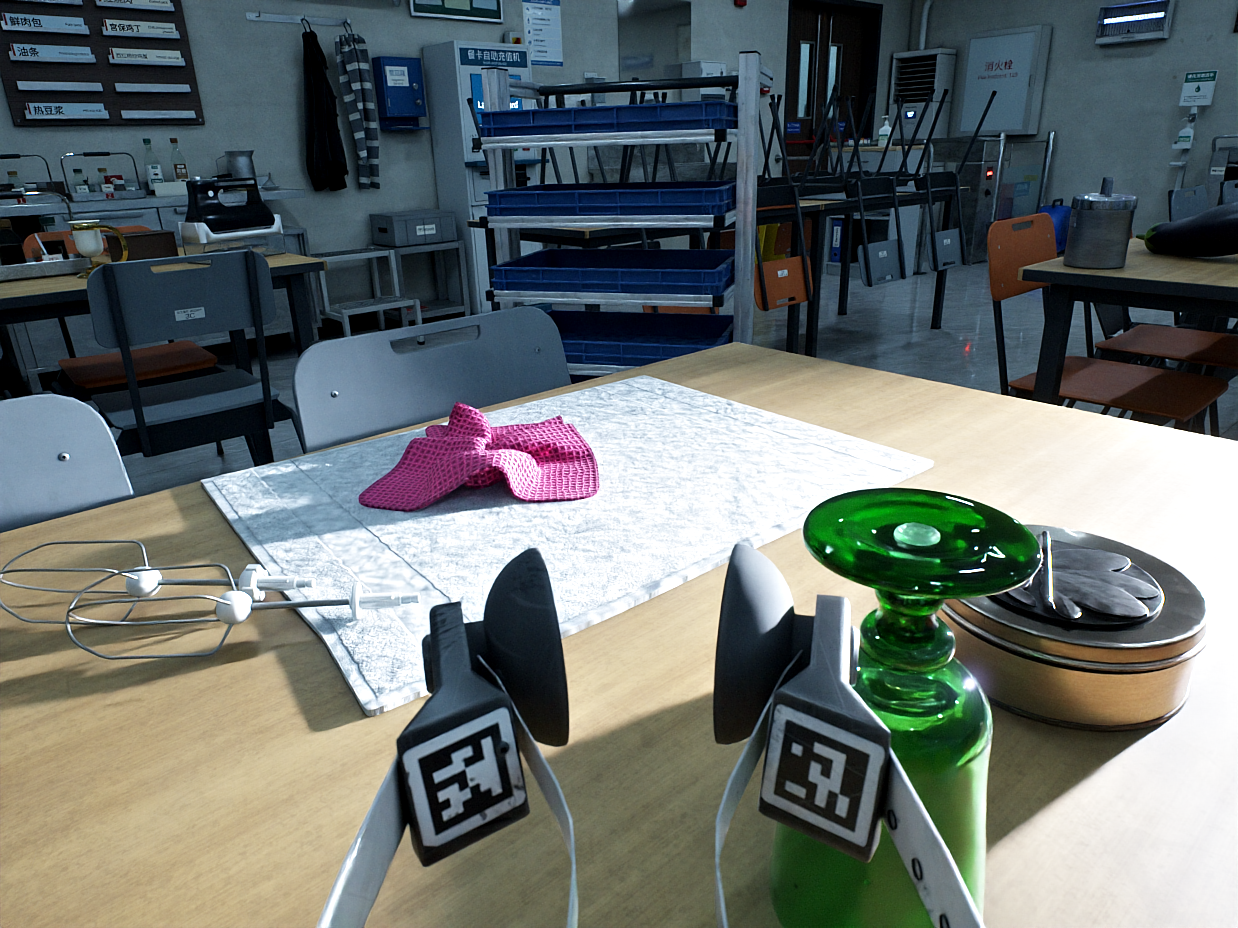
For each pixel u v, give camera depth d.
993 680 0.391
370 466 0.707
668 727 0.386
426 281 5.125
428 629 0.463
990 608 0.389
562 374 1.105
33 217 3.584
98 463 0.759
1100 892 0.295
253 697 0.417
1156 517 0.578
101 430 0.760
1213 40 6.147
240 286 1.840
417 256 5.042
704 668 0.428
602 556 0.539
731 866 0.311
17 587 0.532
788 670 0.150
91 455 0.756
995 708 0.391
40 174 3.715
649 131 1.834
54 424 0.737
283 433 3.146
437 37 4.780
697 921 0.289
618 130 1.872
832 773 0.129
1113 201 1.562
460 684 0.135
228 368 4.141
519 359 1.061
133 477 2.757
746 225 2.009
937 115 3.668
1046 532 0.449
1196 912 0.287
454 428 0.740
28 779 0.366
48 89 3.618
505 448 0.689
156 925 0.294
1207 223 1.642
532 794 0.348
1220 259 1.685
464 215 4.851
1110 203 1.565
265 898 0.304
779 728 0.133
